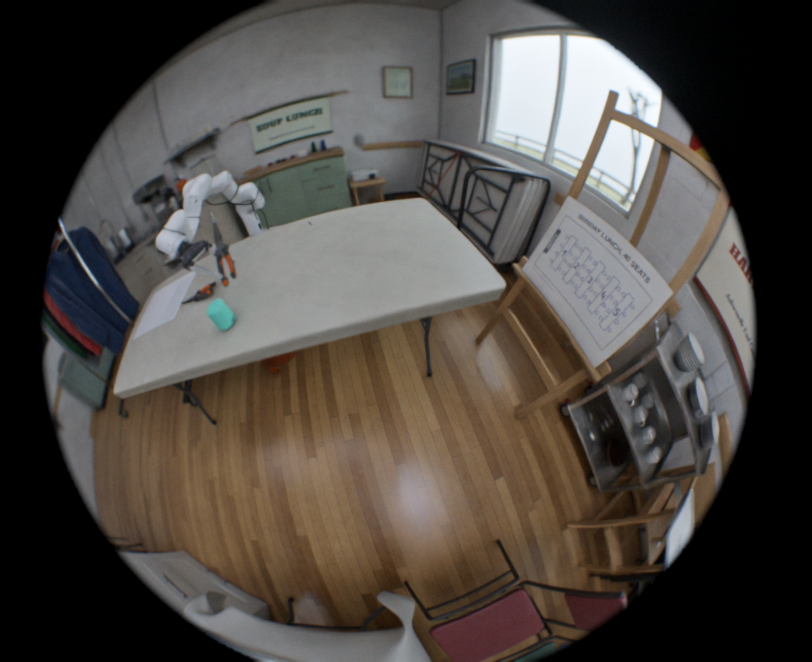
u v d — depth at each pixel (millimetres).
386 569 622
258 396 1163
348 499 854
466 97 1217
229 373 1247
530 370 1236
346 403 1158
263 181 1505
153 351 494
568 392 1123
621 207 631
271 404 1138
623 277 455
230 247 856
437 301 584
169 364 466
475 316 1494
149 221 1312
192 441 925
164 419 968
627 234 639
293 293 617
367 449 1012
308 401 1160
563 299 715
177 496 651
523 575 502
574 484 778
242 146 1391
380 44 813
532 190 1027
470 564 612
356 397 1179
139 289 1415
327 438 1040
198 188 448
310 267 688
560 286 721
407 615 228
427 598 496
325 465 954
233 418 1064
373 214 907
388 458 985
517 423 1051
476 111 1241
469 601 454
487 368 1261
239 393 1166
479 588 361
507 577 518
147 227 1345
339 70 1035
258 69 672
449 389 1195
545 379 872
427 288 611
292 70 860
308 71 939
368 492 880
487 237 1573
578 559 453
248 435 1013
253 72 677
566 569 436
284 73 856
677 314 435
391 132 1864
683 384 292
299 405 1144
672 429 424
